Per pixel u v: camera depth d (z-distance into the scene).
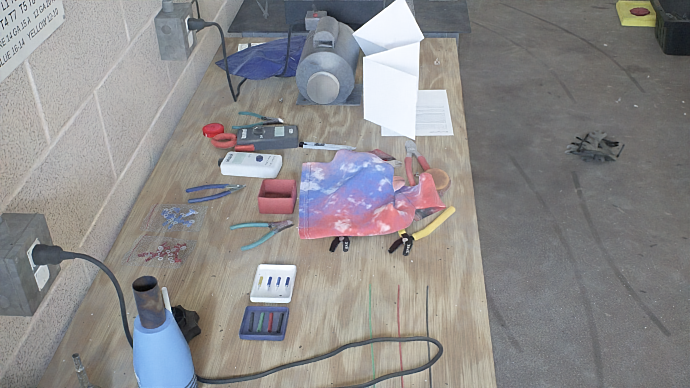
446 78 2.005
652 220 2.954
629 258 2.765
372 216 1.440
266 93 1.961
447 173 1.617
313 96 1.782
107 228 1.443
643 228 2.913
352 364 1.169
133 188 1.576
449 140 1.733
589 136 3.509
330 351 1.194
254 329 1.237
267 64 2.053
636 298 2.587
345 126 1.802
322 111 1.869
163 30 1.696
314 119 1.836
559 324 2.493
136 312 1.281
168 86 1.798
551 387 2.272
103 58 1.408
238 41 2.256
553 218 2.984
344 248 1.396
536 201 3.084
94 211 1.381
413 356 1.180
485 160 3.359
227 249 1.419
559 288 2.640
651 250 2.800
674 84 3.930
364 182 1.523
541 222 2.964
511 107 3.769
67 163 1.267
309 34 1.928
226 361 1.182
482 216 3.008
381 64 1.709
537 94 3.879
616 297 2.594
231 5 2.421
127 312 1.282
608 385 2.272
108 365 1.182
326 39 1.783
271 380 1.147
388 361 1.173
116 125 1.479
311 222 1.467
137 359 1.026
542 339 2.438
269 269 1.362
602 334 2.449
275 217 1.500
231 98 1.943
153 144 1.697
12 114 1.087
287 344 1.209
